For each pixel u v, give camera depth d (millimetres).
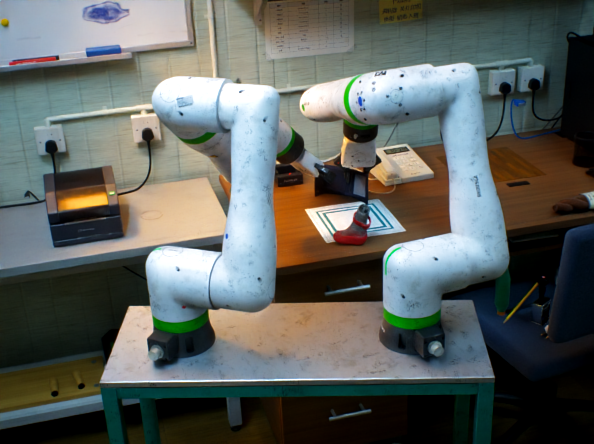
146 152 2894
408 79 1980
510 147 3073
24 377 2925
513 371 3141
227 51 2824
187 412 3013
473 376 1984
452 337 2129
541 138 3137
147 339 2065
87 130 2813
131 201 2803
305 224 2594
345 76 2962
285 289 2444
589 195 2576
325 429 2687
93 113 2779
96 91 2769
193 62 2809
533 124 3227
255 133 1921
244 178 1945
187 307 2057
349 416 2633
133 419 2992
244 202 1953
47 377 2919
